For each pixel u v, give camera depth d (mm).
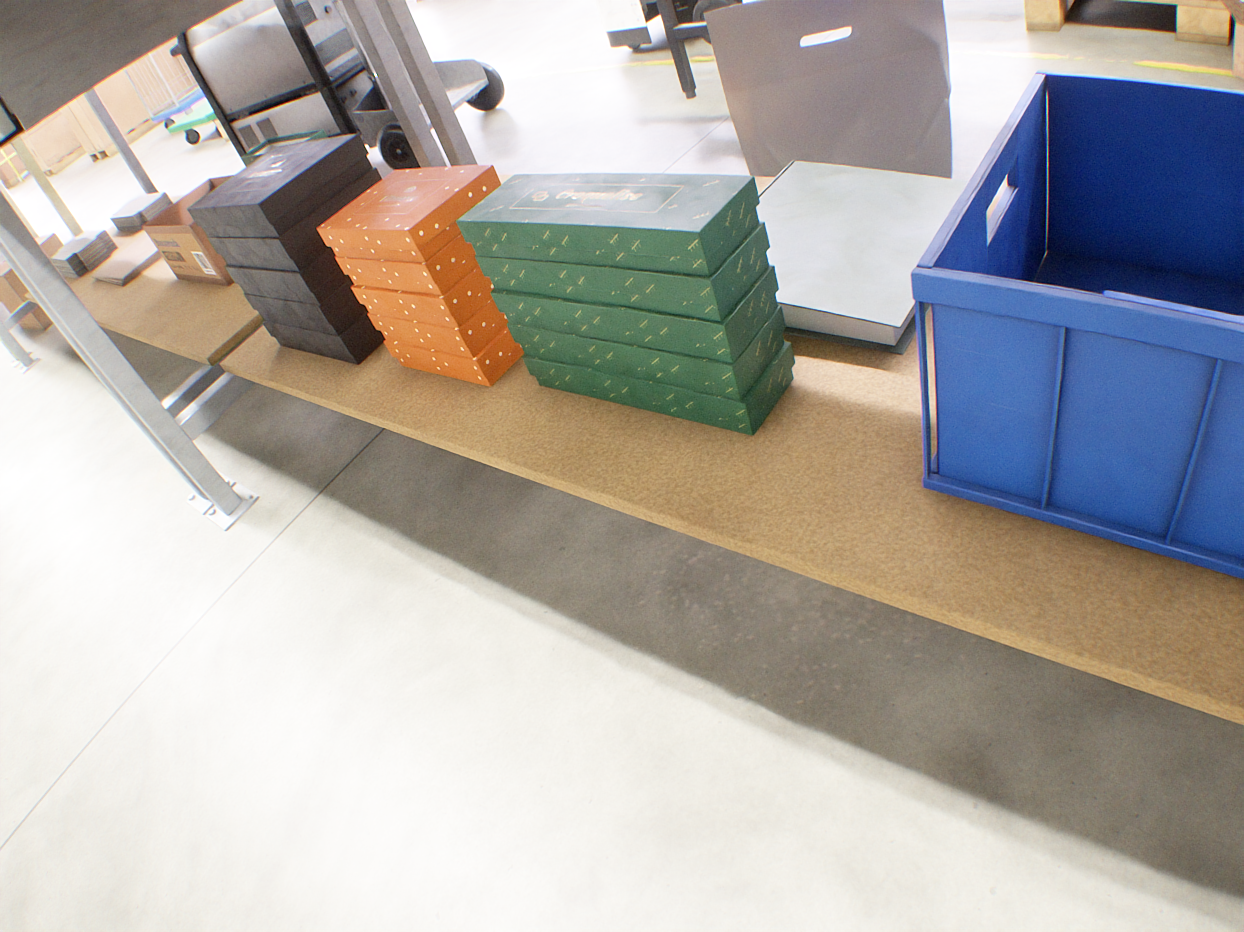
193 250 1520
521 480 1147
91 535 1461
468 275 864
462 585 1036
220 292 1538
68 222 2624
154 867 849
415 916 728
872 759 709
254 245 994
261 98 2438
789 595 870
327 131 2458
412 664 966
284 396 1574
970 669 738
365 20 1346
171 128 4511
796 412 748
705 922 650
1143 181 661
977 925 573
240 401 1631
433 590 1046
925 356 534
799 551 634
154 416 1166
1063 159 701
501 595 1002
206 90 2481
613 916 677
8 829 959
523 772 814
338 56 2376
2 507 1736
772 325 717
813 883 645
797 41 1071
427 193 844
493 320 912
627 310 708
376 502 1219
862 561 608
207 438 1566
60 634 1257
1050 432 512
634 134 2003
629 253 650
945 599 560
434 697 919
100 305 1865
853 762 714
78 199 5301
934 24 1058
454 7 5091
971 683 728
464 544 1090
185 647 1122
